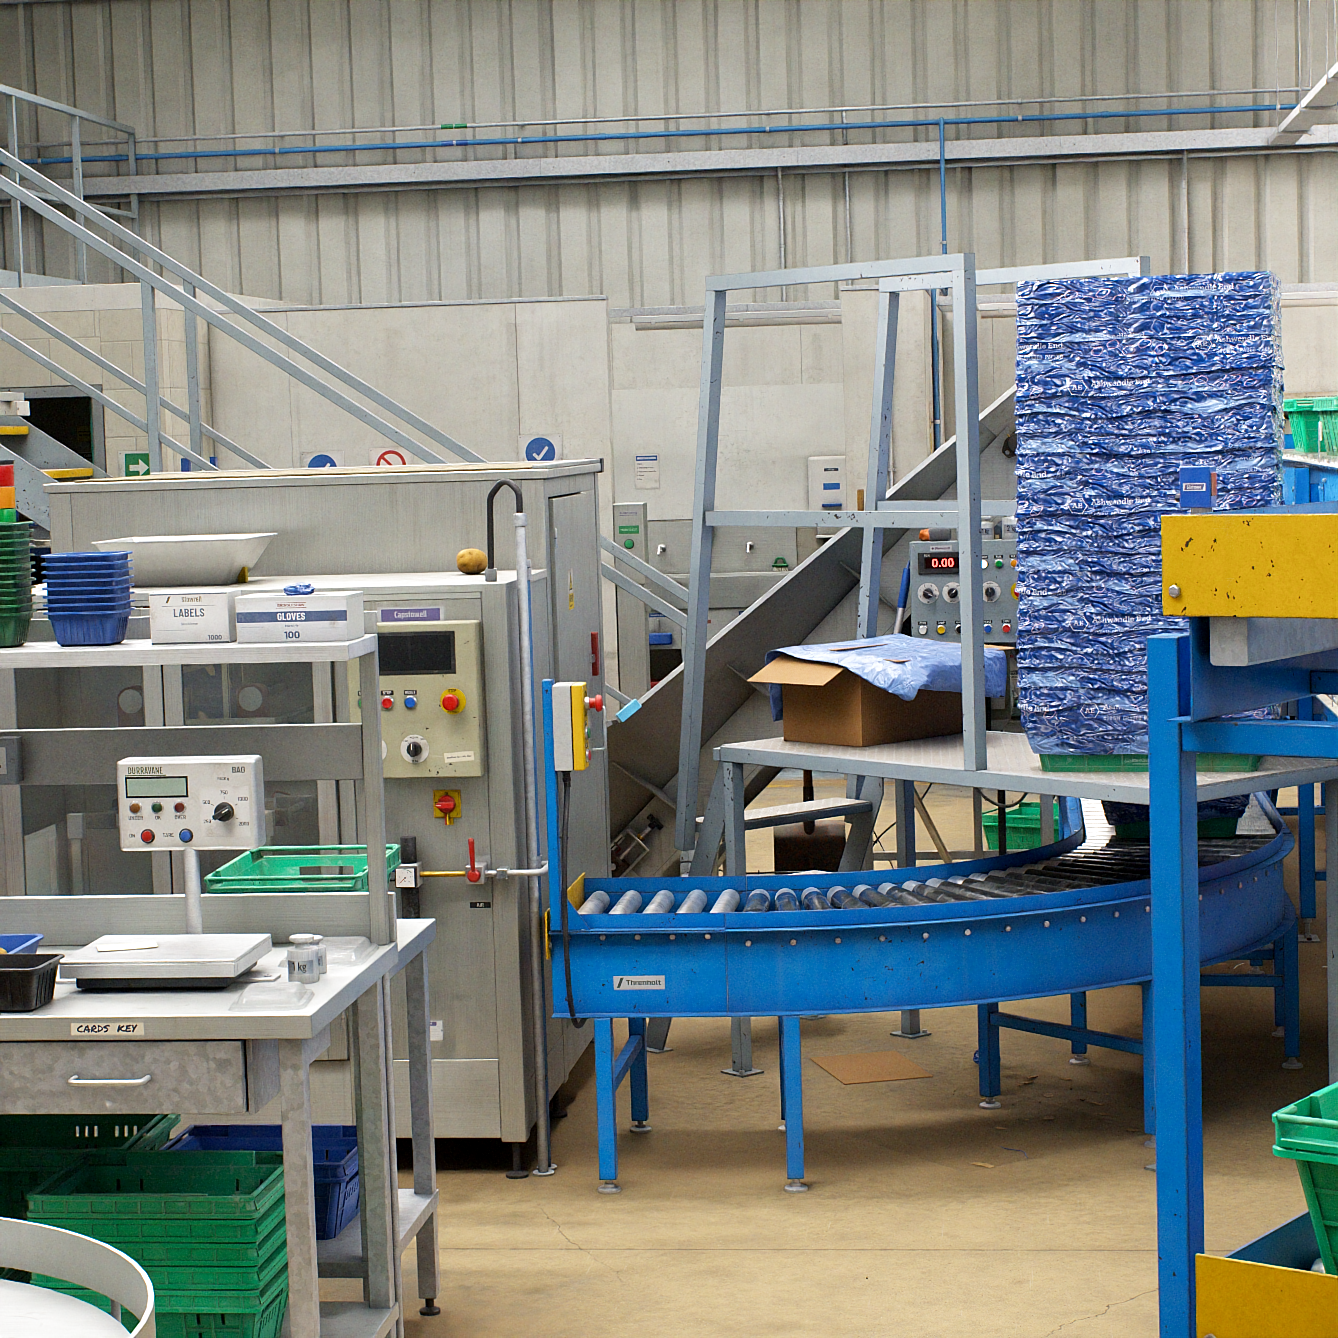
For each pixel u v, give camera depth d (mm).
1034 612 7003
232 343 14373
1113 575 6950
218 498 7429
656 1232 6382
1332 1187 3000
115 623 5066
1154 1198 6529
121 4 17801
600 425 14194
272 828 6919
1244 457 6852
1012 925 6766
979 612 7115
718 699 9697
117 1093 4652
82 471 12175
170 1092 4641
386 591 6786
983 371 17322
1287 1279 2973
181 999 4748
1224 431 6855
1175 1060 3517
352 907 5220
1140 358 6893
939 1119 7327
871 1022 8531
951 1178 6756
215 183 17658
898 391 14012
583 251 17599
